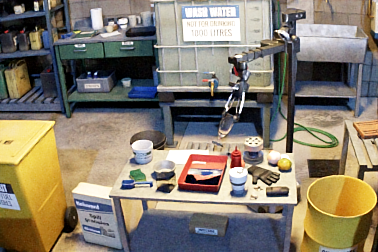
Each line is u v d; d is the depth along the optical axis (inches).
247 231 100.03
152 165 92.95
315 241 82.34
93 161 148.32
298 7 173.05
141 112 184.00
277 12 175.70
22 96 198.51
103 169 143.09
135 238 100.00
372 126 104.31
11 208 93.31
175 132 164.95
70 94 197.43
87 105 195.42
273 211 113.39
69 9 189.33
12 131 98.84
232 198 83.65
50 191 103.06
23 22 195.71
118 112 185.62
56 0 188.05
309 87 174.41
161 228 103.11
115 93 182.20
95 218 103.38
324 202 92.05
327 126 161.48
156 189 88.10
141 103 193.03
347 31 169.40
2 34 180.29
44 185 99.70
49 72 185.76
